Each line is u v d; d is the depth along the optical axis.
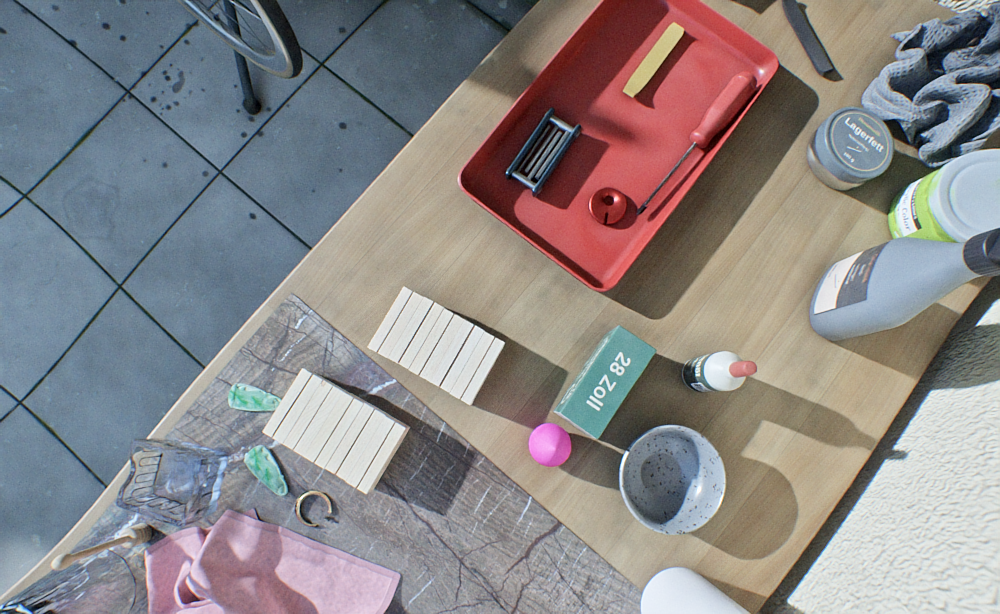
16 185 1.400
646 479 0.531
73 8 1.464
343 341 0.556
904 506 0.482
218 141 1.411
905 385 0.549
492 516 0.533
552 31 0.600
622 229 0.568
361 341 0.557
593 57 0.593
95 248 1.376
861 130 0.541
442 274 0.566
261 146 1.408
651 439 0.527
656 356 0.554
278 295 0.563
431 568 0.527
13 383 1.332
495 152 0.576
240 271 1.366
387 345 0.522
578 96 0.587
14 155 1.410
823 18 0.604
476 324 0.559
